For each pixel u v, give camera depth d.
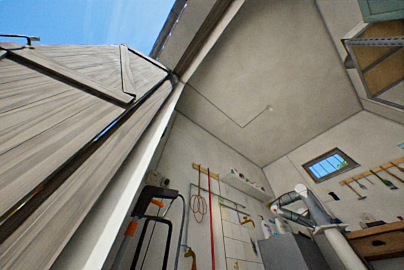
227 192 1.719
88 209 0.302
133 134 0.531
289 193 1.528
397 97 1.598
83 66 0.657
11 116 0.336
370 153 1.976
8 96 0.368
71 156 0.341
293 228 2.217
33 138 0.326
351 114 2.402
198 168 1.629
